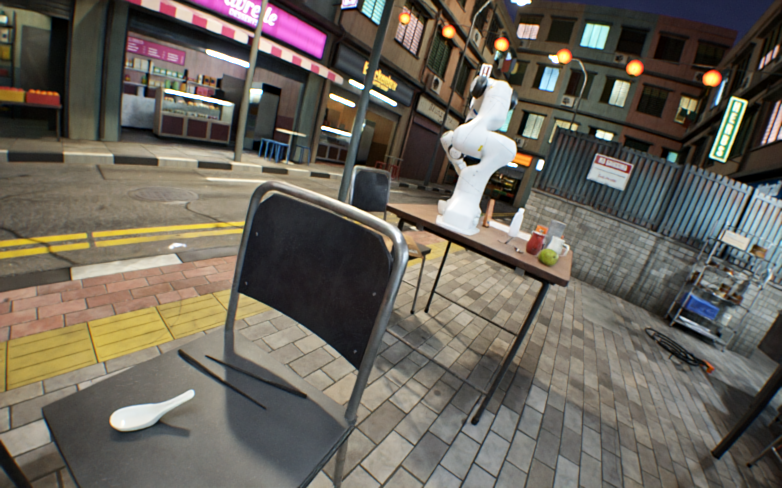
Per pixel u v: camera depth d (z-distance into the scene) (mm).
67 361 803
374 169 1697
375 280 488
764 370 2737
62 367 772
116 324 1049
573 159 4147
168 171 3592
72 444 298
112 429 344
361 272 506
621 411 1453
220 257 1871
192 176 3670
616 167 3766
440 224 1060
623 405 1511
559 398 1455
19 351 735
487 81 1117
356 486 802
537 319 2396
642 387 1747
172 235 1942
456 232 1025
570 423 1286
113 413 366
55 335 864
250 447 409
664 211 3551
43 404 640
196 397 455
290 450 428
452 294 2399
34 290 1000
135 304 1195
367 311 497
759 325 2895
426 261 3014
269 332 1351
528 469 999
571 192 4211
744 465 1152
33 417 594
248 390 508
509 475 957
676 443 1265
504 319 2221
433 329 1806
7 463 332
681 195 3380
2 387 611
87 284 1183
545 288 932
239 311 1425
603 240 3976
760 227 2852
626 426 1337
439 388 1323
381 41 1972
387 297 468
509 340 1927
